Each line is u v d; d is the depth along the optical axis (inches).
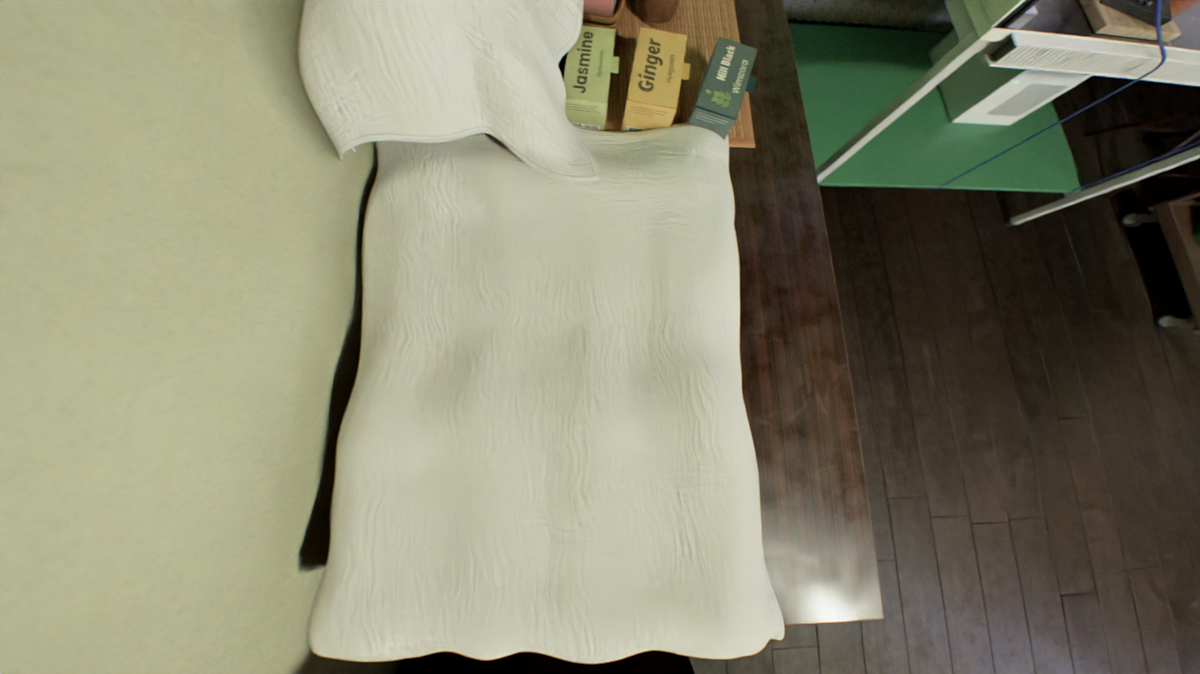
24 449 5.94
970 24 21.81
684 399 12.46
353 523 11.03
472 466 11.64
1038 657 37.85
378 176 15.82
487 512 11.27
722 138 17.64
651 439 12.21
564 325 13.63
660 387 12.87
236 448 10.28
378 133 13.61
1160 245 50.99
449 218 14.67
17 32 5.69
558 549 11.29
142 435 7.88
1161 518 41.75
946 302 47.41
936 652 37.79
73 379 6.67
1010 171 42.11
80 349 6.79
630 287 14.17
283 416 12.05
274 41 11.36
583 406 12.19
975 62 40.17
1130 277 49.49
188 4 8.63
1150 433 44.24
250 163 10.69
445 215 14.65
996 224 50.53
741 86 16.67
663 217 14.91
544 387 12.60
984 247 49.57
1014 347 46.29
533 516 11.44
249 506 10.66
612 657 10.83
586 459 11.81
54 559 6.26
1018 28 20.28
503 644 10.52
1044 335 46.84
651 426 12.33
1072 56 21.05
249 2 10.37
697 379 12.60
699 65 20.29
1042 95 38.55
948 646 37.96
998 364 45.66
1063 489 42.24
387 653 10.45
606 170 15.25
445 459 11.82
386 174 15.43
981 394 44.67
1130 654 38.06
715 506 11.55
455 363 12.90
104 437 7.16
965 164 42.05
